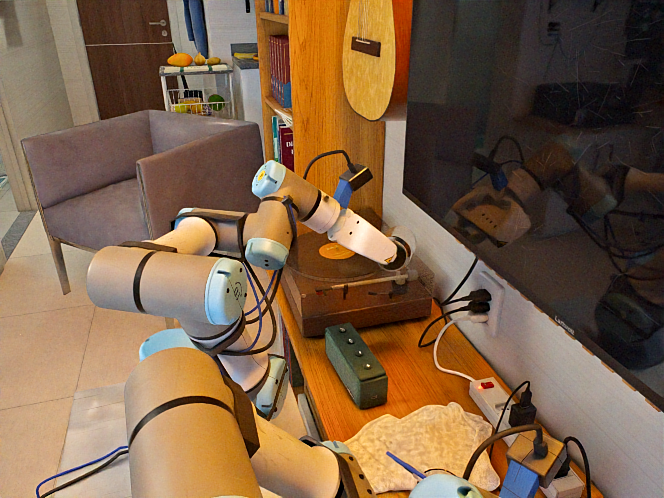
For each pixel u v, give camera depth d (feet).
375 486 2.663
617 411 2.538
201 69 9.340
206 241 2.450
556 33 1.787
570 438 2.516
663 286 1.502
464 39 2.357
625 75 1.534
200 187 6.663
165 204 6.201
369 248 2.653
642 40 1.463
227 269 1.827
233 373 2.234
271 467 1.393
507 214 2.210
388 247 2.687
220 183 6.992
